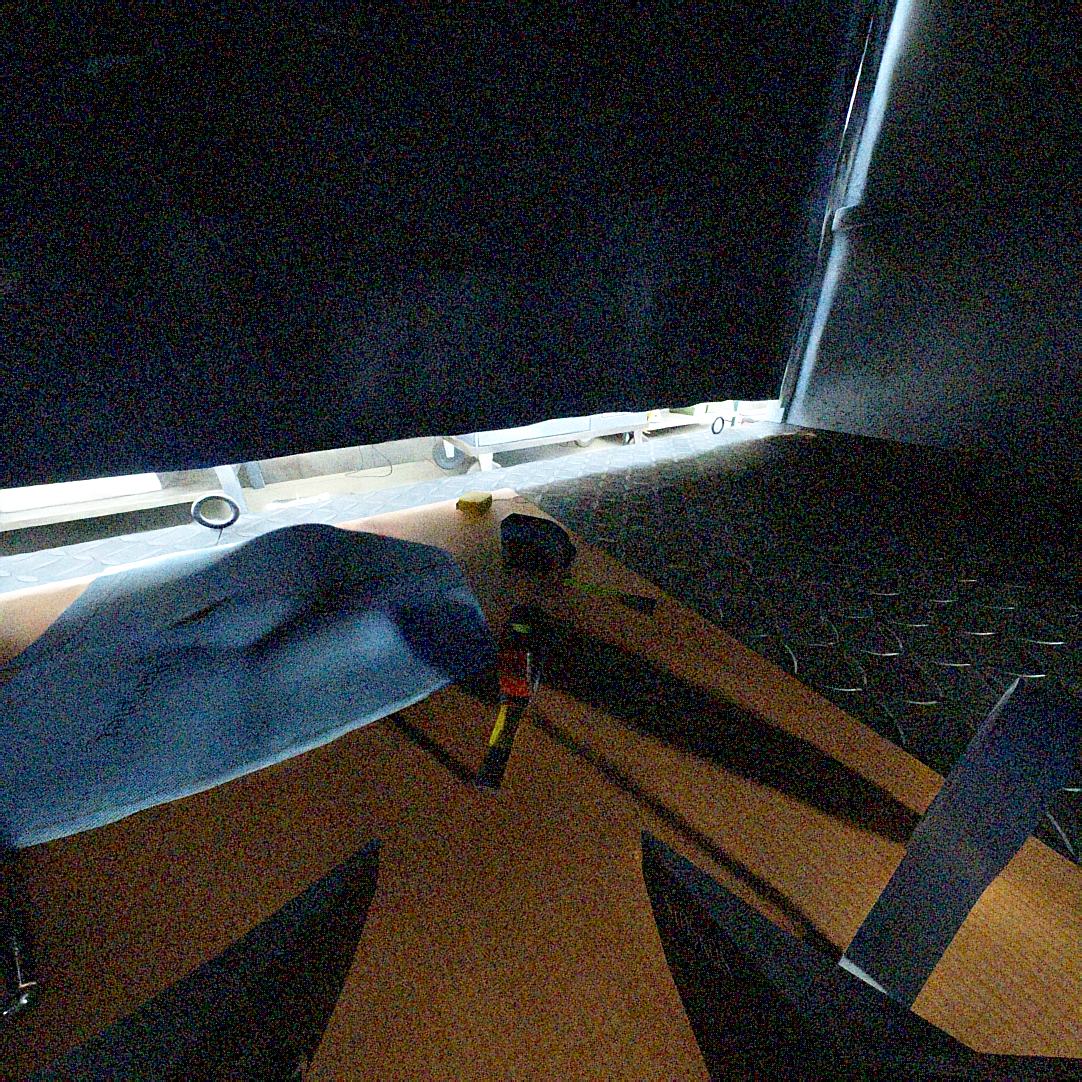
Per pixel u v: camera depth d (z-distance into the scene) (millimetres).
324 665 257
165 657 266
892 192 756
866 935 139
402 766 200
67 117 304
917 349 775
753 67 595
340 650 267
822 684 247
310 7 351
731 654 269
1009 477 611
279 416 449
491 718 225
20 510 1317
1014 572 363
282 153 371
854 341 859
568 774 195
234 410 420
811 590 339
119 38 305
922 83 693
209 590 337
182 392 391
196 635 286
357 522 473
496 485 596
